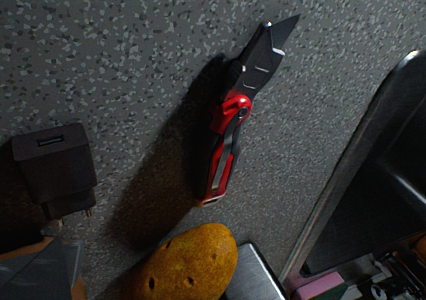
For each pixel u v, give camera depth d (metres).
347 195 0.745
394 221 0.719
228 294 0.373
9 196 0.226
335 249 0.649
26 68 0.179
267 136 0.303
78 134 0.203
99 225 0.282
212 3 0.200
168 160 0.268
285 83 0.269
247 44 0.229
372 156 0.820
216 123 0.237
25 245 0.244
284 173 0.356
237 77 0.223
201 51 0.217
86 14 0.175
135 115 0.226
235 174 0.319
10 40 0.168
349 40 0.270
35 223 0.250
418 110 0.751
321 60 0.270
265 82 0.240
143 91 0.217
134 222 0.299
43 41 0.174
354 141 0.369
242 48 0.229
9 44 0.169
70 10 0.171
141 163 0.257
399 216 0.731
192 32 0.206
